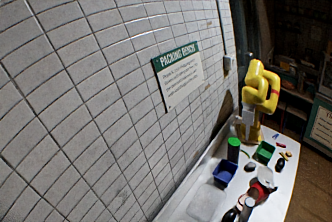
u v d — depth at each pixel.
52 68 0.263
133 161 0.590
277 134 0.940
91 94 0.366
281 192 0.788
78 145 0.417
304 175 1.607
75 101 0.348
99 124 0.429
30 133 0.312
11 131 0.278
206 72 0.639
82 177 0.473
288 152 0.842
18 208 0.367
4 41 0.158
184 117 0.682
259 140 0.951
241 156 0.952
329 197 1.378
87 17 0.225
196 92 0.659
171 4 0.311
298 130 1.867
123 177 0.591
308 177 1.578
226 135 1.050
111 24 0.271
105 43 0.300
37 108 0.294
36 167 0.361
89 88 0.353
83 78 0.326
